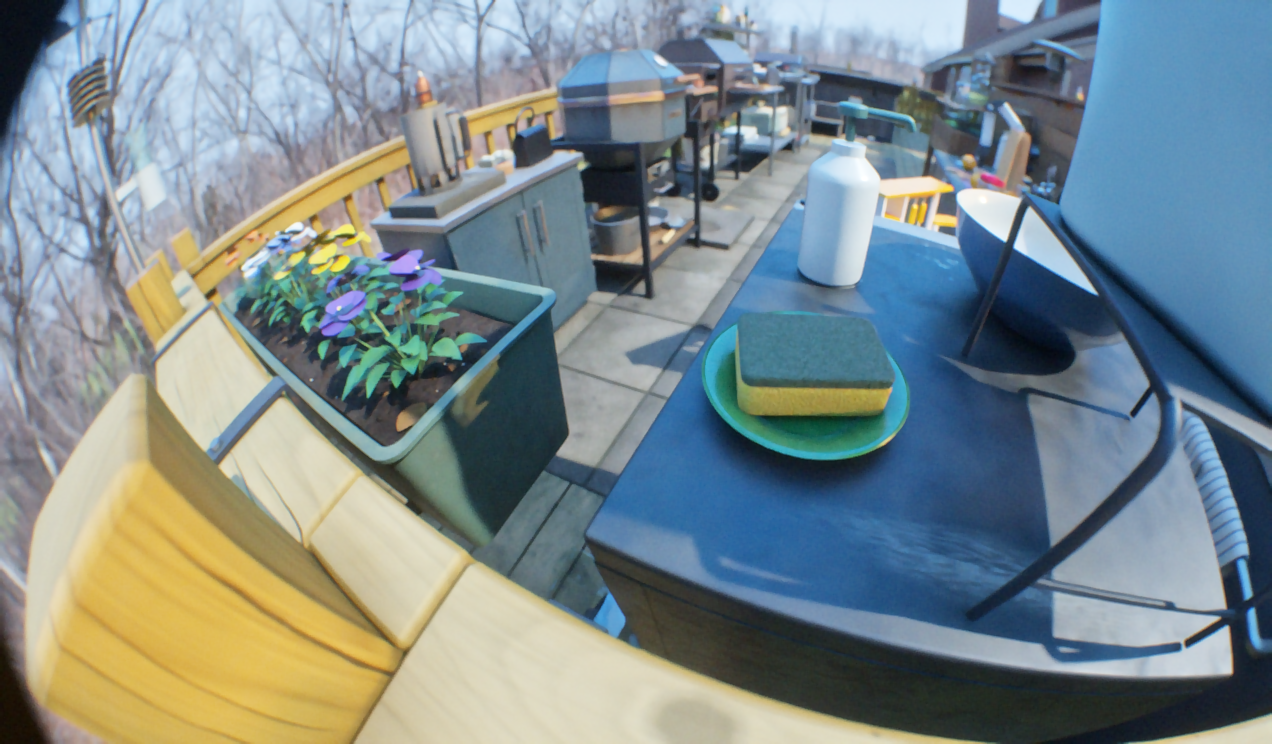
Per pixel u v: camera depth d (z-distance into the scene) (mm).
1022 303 281
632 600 263
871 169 315
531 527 1113
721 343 293
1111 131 98
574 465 1272
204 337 296
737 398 262
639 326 1777
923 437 252
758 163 3717
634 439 1345
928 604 175
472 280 369
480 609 133
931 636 163
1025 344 326
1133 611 141
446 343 298
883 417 247
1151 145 77
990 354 314
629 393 1494
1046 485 217
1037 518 201
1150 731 190
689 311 1851
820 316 275
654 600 239
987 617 164
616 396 1484
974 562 187
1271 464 150
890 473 234
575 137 1533
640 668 121
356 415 286
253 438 186
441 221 989
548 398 382
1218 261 62
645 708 111
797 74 3294
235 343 277
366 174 1280
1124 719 156
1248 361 58
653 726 107
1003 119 2208
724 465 242
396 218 1080
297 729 66
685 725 107
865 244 356
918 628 167
